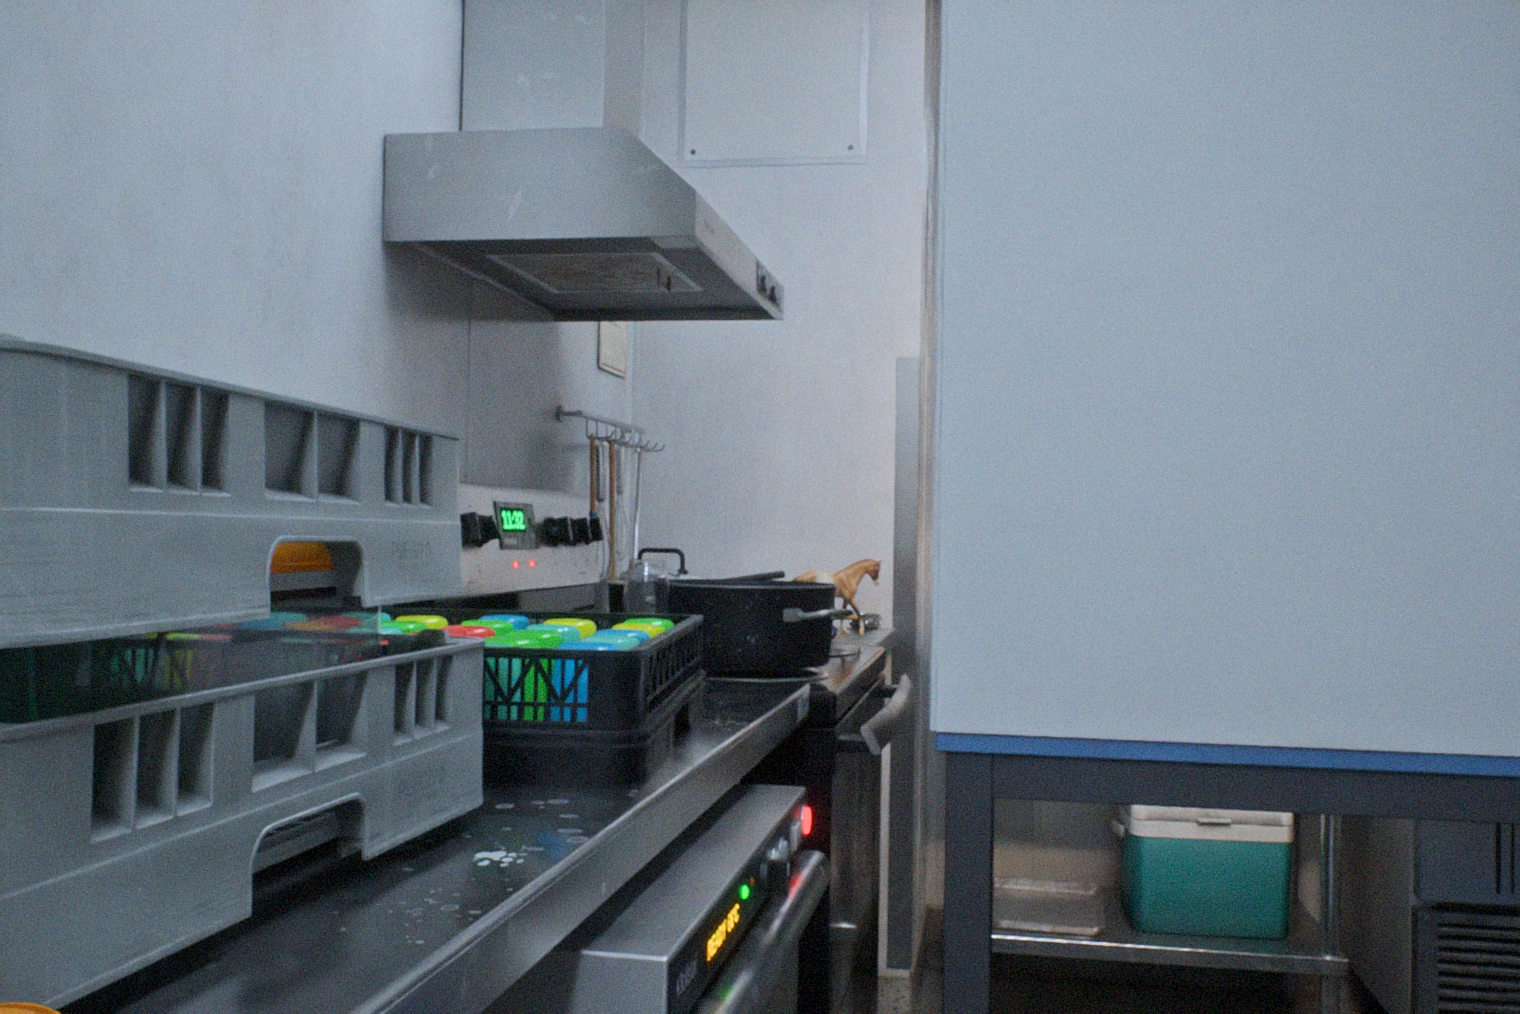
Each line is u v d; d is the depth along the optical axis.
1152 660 1.403
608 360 3.099
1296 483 1.385
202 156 1.549
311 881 0.778
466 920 0.707
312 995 0.590
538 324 2.656
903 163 3.191
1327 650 1.376
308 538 0.708
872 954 2.466
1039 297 1.433
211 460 0.636
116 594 0.541
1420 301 1.371
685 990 0.918
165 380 0.583
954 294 1.448
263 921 0.698
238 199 1.623
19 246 1.266
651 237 2.000
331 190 1.843
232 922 0.640
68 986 0.533
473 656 0.915
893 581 3.164
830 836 1.855
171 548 0.582
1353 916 3.323
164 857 0.591
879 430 3.182
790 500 3.212
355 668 0.754
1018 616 1.427
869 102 3.209
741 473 3.234
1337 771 1.386
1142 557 1.408
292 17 1.738
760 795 1.419
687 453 3.257
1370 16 1.387
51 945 0.524
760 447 3.228
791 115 3.236
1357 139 1.386
